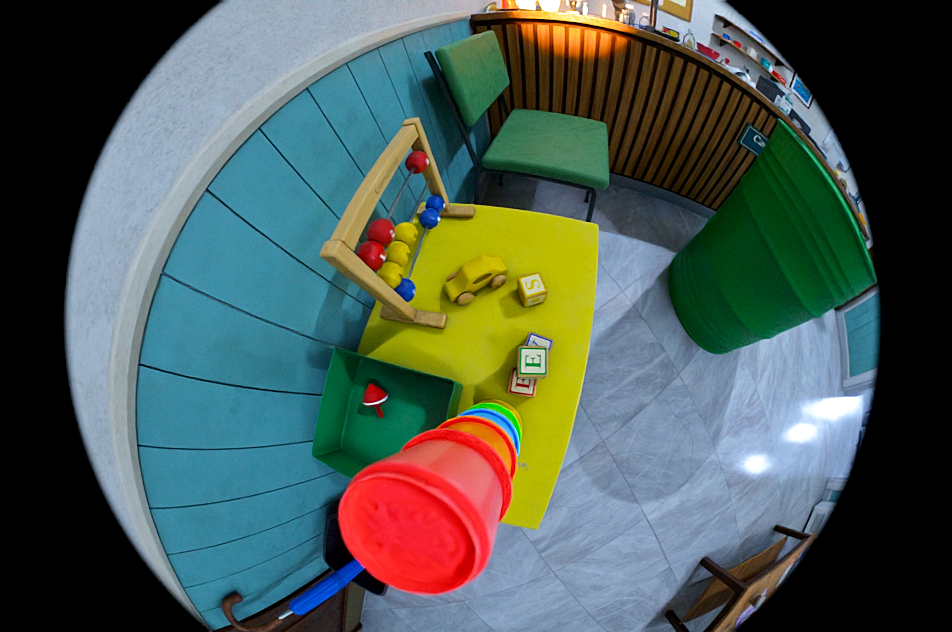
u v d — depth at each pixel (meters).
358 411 0.427
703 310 0.662
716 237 0.527
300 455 0.359
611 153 0.895
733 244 0.441
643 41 0.292
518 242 0.489
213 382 0.190
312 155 0.265
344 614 0.401
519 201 1.144
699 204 0.891
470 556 0.062
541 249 0.475
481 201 1.154
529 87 0.708
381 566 0.064
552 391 0.387
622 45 0.355
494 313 0.448
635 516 0.607
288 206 0.263
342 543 0.413
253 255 0.231
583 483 0.709
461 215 0.524
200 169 0.108
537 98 0.760
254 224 0.218
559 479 0.732
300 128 0.220
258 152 0.179
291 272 0.305
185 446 0.127
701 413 0.677
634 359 0.818
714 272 0.556
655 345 0.815
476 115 0.503
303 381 0.366
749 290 0.415
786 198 0.174
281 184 0.237
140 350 0.080
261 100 0.132
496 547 0.670
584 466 0.731
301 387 0.362
